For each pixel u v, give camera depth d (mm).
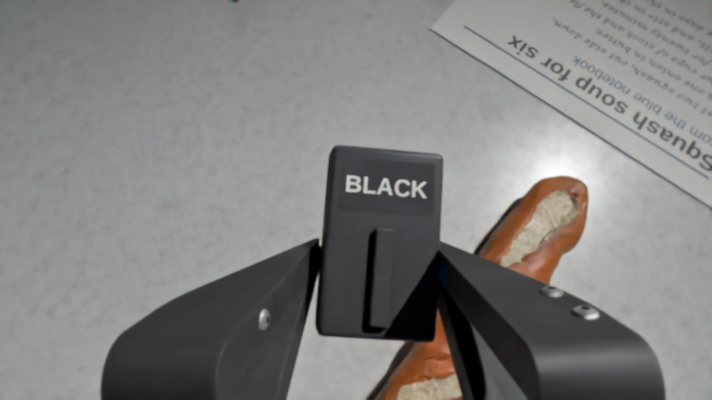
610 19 303
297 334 120
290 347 114
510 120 279
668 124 277
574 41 297
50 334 234
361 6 307
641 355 68
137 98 281
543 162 269
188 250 250
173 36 297
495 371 106
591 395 67
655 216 259
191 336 74
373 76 288
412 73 289
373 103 282
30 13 302
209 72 288
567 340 71
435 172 129
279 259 119
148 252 249
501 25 301
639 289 245
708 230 256
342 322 122
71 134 273
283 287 104
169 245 250
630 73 289
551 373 67
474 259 116
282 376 107
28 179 263
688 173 266
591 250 252
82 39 296
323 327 121
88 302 240
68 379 227
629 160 270
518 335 73
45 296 241
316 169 267
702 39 299
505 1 308
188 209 258
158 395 70
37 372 228
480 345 112
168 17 302
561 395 67
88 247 250
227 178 264
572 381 67
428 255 126
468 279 101
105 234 252
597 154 271
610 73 289
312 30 300
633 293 244
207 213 257
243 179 264
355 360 231
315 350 233
